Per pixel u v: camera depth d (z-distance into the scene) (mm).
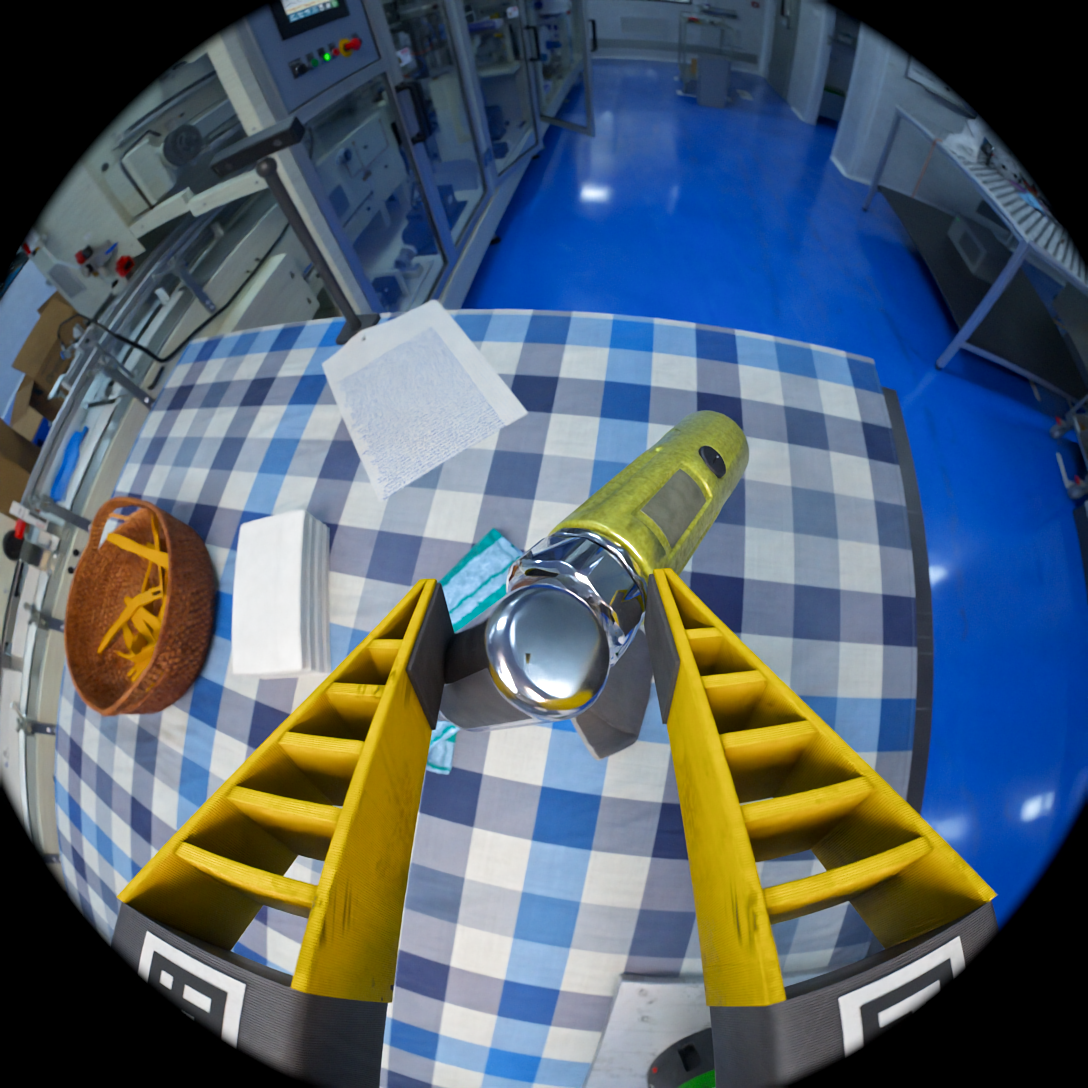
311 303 1196
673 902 332
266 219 955
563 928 332
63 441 669
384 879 52
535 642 78
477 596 431
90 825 374
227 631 475
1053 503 1211
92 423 713
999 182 890
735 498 473
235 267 912
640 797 376
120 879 342
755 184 2104
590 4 2929
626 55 3631
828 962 273
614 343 566
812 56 2006
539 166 2316
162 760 417
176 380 674
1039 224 770
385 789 59
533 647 78
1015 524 1215
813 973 263
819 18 1528
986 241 1322
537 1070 255
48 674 517
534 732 409
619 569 100
